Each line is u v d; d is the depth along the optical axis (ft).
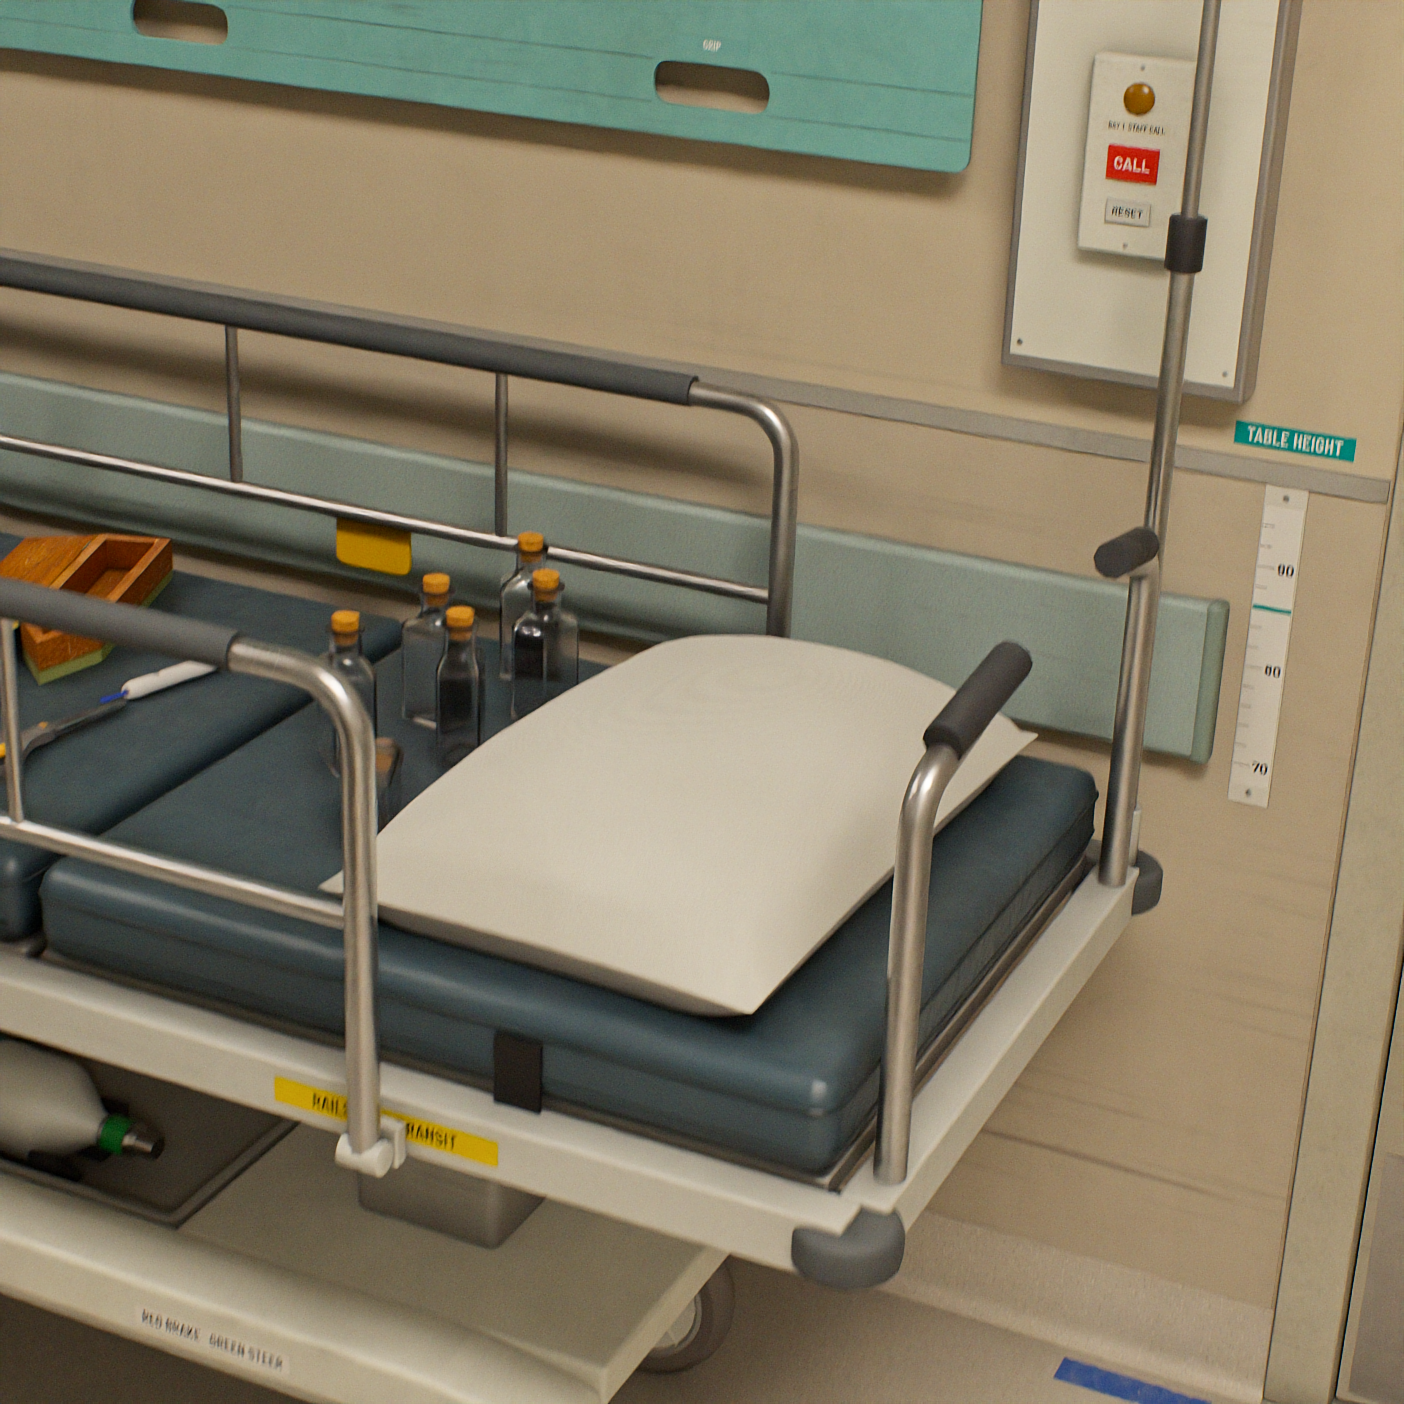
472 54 8.469
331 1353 7.402
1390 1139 8.633
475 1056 6.648
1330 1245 8.745
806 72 8.005
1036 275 7.893
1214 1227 8.952
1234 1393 9.095
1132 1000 8.783
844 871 6.834
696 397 8.297
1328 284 7.684
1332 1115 8.575
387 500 9.279
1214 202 7.587
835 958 6.793
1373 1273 8.829
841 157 8.048
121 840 7.260
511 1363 7.393
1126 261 7.759
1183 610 8.138
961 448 8.355
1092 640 8.304
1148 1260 9.112
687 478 8.820
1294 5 7.346
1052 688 8.422
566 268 8.748
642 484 8.903
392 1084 6.718
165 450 9.625
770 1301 9.484
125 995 7.079
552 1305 7.626
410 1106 6.658
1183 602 8.141
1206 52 7.089
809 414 8.543
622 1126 6.578
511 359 8.532
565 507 8.972
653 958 6.459
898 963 6.149
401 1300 7.624
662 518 8.823
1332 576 7.978
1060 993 7.398
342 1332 7.456
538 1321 7.555
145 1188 8.292
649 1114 6.473
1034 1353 9.264
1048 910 7.749
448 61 8.515
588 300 8.754
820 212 8.289
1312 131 7.553
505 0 8.356
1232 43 7.410
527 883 6.620
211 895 6.986
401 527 8.974
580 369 8.437
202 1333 7.596
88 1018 7.044
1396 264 7.581
